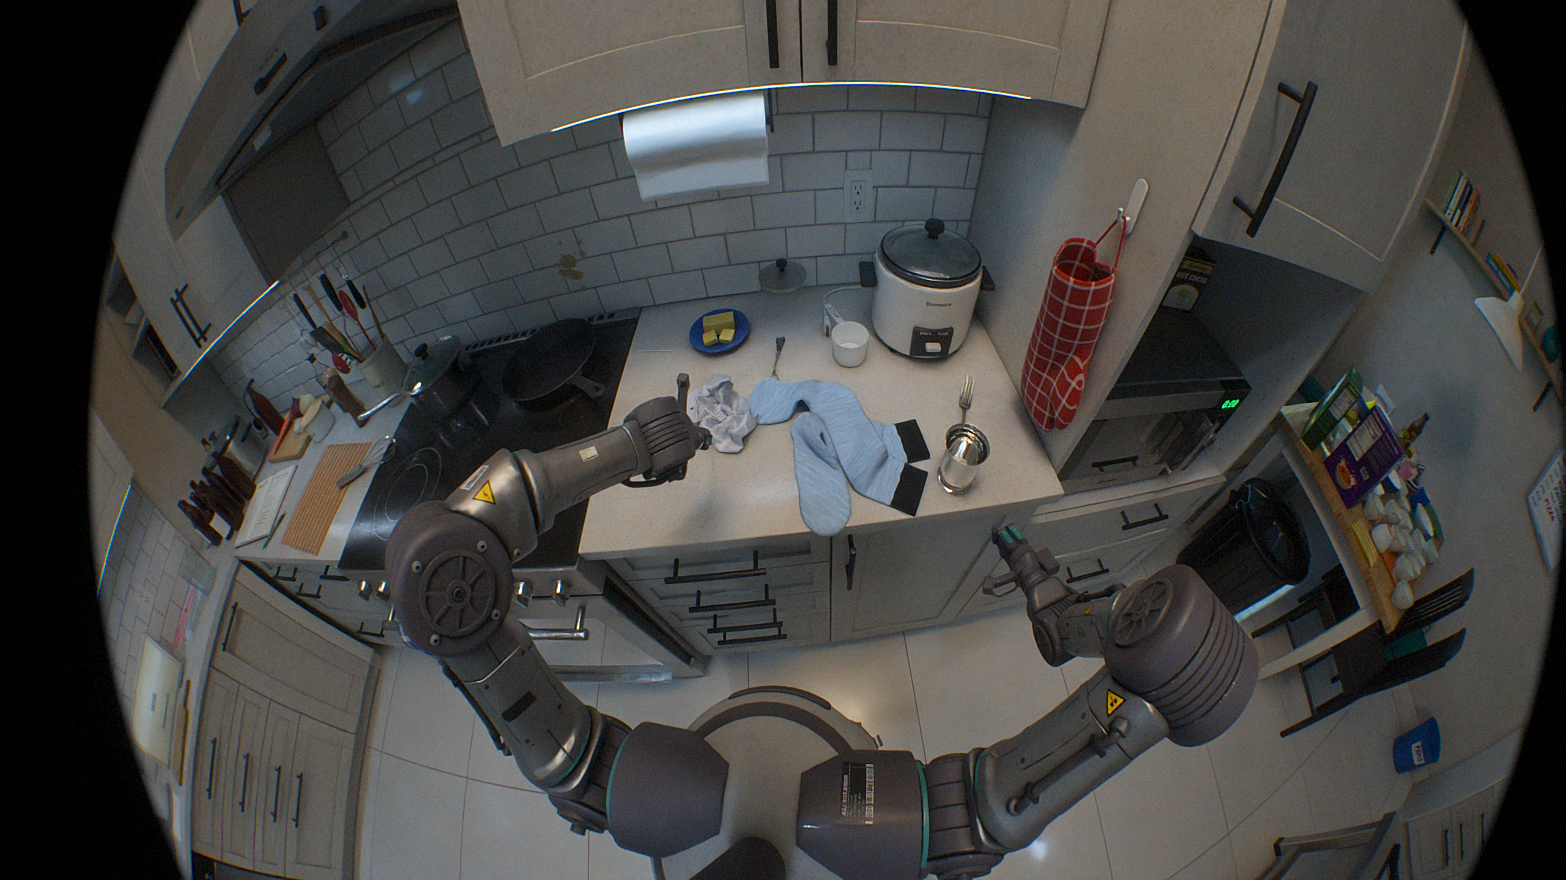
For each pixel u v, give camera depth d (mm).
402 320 837
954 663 1347
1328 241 321
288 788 506
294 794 523
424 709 1143
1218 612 177
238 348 605
